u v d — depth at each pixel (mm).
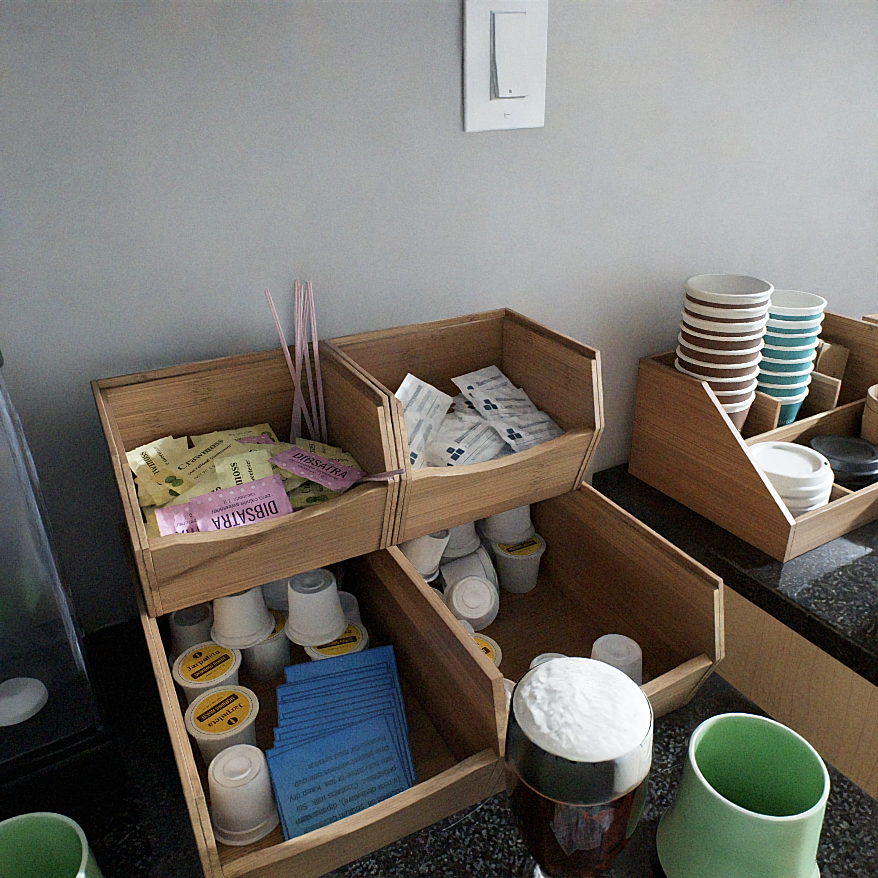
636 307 877
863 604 707
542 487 631
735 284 850
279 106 605
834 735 723
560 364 629
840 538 803
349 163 650
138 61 547
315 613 589
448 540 696
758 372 834
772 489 761
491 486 596
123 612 708
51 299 579
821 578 743
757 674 792
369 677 573
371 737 523
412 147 672
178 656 636
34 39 513
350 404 570
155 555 478
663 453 878
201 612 639
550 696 395
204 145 590
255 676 625
